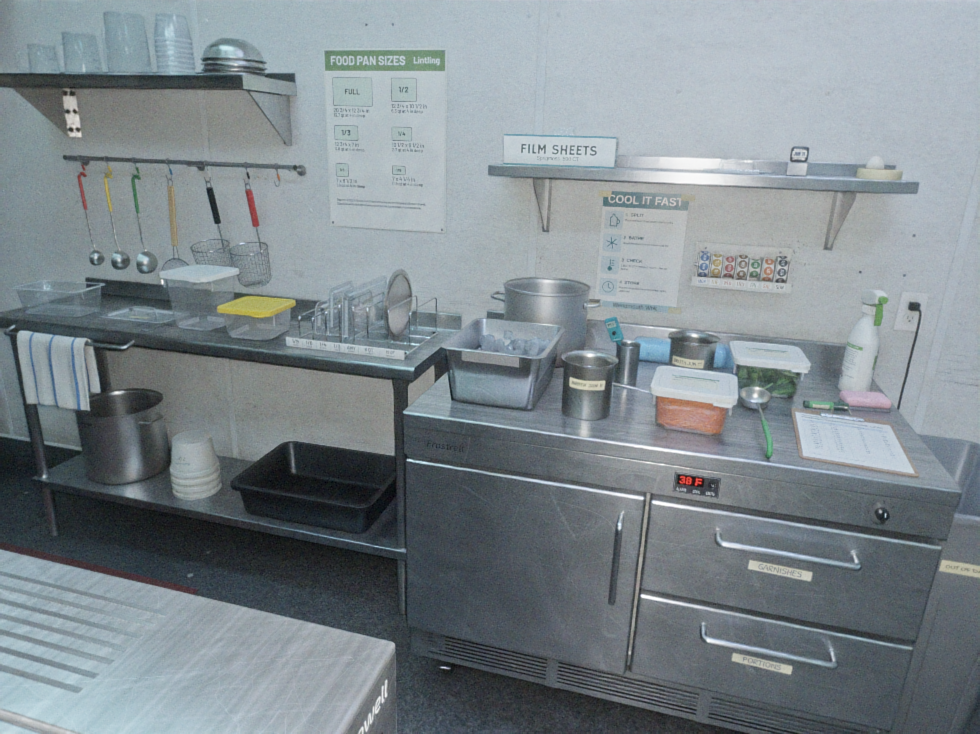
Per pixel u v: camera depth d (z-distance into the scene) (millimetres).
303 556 2595
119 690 400
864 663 1511
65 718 380
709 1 1875
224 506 2428
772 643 1559
